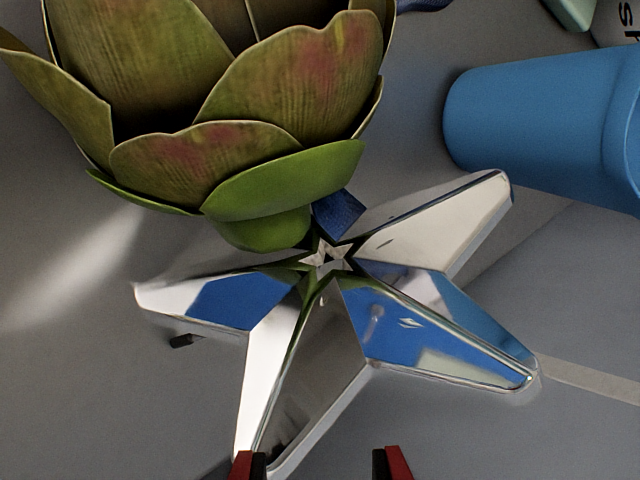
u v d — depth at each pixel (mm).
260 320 212
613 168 248
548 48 372
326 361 195
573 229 690
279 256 219
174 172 165
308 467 476
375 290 200
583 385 472
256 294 215
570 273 616
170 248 246
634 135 303
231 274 220
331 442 494
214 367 266
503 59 347
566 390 477
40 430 224
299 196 177
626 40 381
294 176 170
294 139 165
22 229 211
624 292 565
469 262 354
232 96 152
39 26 203
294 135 167
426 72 313
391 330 195
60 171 216
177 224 246
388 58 297
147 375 248
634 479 385
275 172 166
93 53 151
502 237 369
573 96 263
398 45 299
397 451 109
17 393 217
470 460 442
